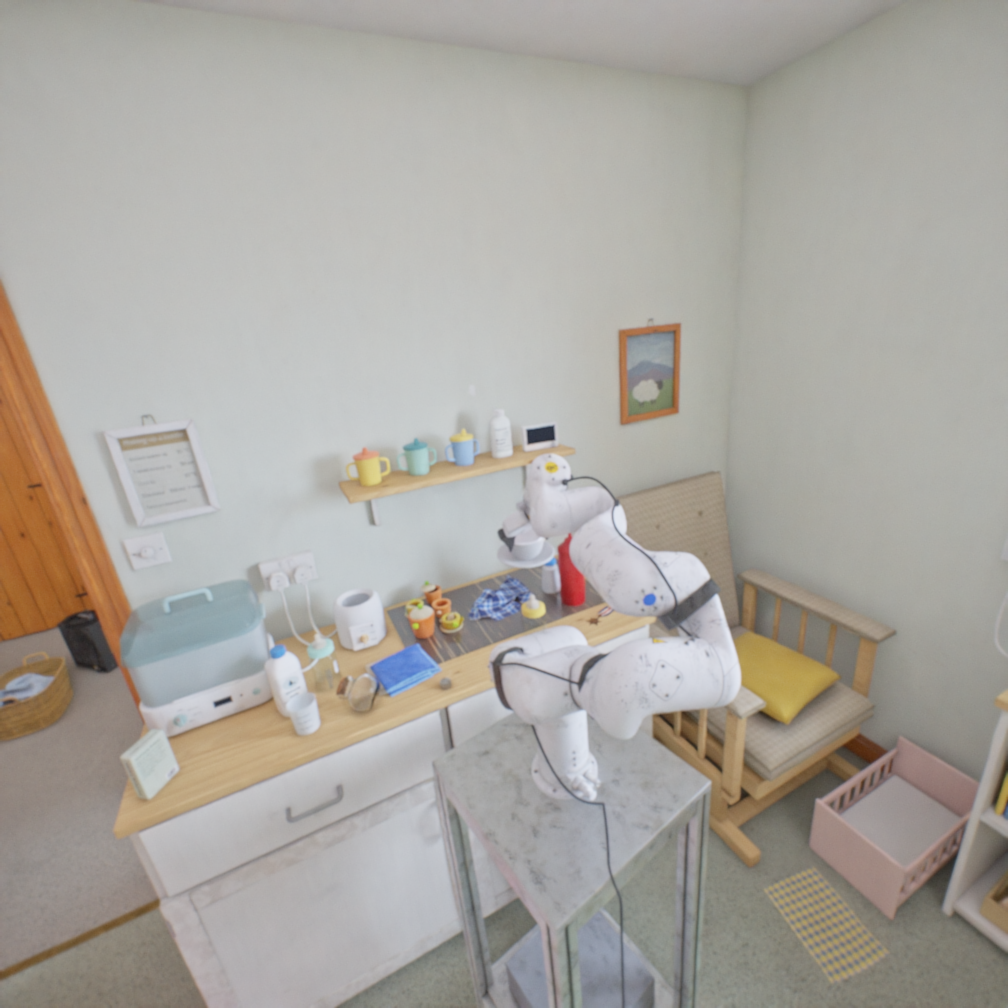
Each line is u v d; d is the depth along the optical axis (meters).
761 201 1.796
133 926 1.591
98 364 1.173
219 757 1.093
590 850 0.818
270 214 1.242
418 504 1.618
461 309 1.512
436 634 1.457
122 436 1.214
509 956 1.306
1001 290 1.283
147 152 1.114
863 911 1.446
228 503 1.373
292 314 1.320
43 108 1.027
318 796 1.121
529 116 1.451
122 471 1.233
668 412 1.955
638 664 0.560
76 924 1.613
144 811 0.980
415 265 1.422
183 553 1.356
